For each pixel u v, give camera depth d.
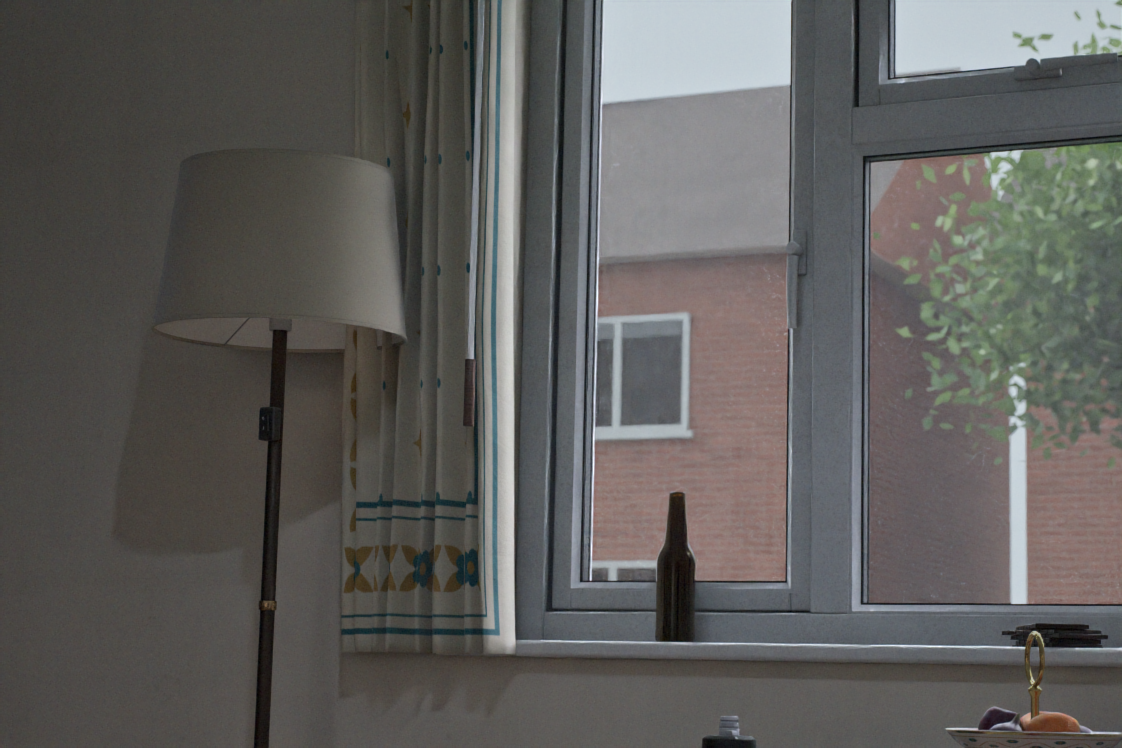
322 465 3.527
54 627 3.705
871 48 3.444
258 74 3.688
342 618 3.373
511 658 3.336
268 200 3.150
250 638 3.538
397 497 3.337
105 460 3.709
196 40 3.753
